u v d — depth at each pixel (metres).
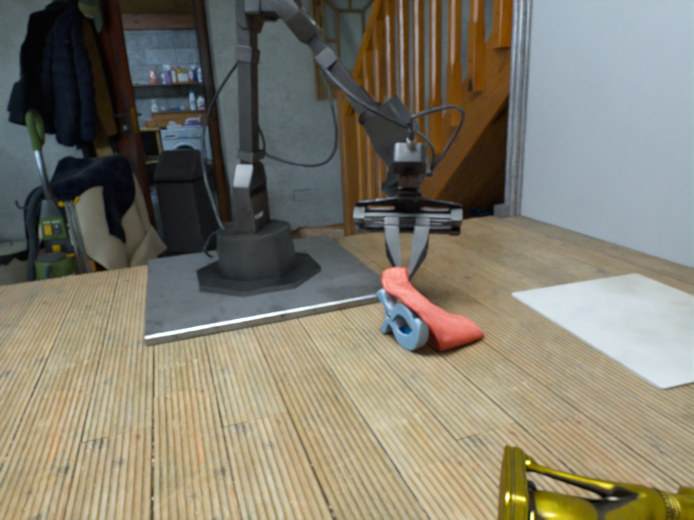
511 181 1.209
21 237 3.457
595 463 0.418
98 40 3.162
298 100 3.837
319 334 0.673
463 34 3.223
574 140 1.041
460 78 1.793
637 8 0.860
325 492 0.403
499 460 0.428
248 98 0.766
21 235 3.454
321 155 4.019
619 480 0.398
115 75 3.080
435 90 1.919
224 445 0.465
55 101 2.985
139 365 0.616
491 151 1.878
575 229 1.077
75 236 2.352
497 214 1.232
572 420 0.474
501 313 0.707
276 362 0.607
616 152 0.948
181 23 7.592
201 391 0.554
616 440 0.443
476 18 1.608
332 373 0.577
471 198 2.208
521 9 1.087
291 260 0.854
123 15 7.308
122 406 0.533
